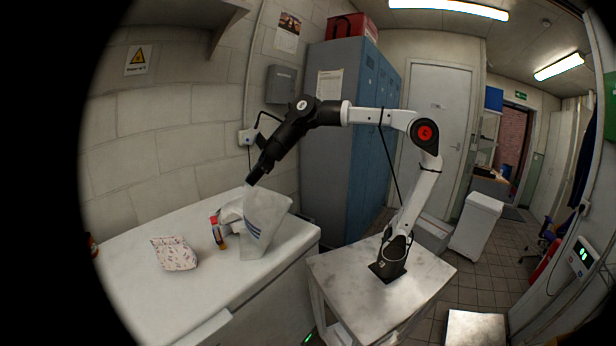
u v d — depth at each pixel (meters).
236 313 0.249
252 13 0.582
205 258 0.310
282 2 0.707
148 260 0.176
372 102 1.239
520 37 0.978
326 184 1.280
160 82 0.313
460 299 0.983
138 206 0.287
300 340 0.551
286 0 0.723
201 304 0.184
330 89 1.091
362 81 1.014
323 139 1.202
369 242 0.588
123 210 0.202
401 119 0.318
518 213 2.371
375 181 1.744
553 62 0.946
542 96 1.916
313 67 1.106
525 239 1.607
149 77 0.250
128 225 0.218
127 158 0.230
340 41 0.976
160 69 0.288
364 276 0.435
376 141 1.509
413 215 0.369
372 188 1.698
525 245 1.484
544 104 1.935
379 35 1.972
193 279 0.230
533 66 1.369
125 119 0.192
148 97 0.279
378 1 1.266
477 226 1.373
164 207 0.429
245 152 0.876
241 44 0.627
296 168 1.345
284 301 0.432
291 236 0.507
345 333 0.605
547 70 1.145
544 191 2.005
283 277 0.422
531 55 1.161
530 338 0.173
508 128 4.715
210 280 0.256
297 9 0.838
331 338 0.624
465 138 1.867
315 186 1.332
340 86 1.056
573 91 1.107
